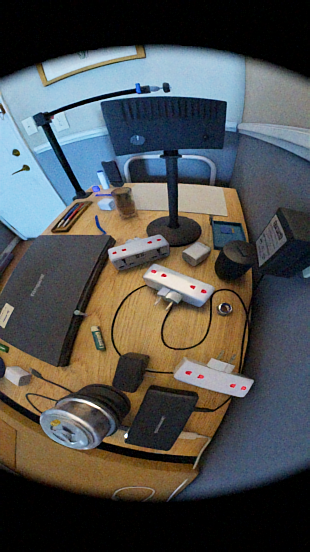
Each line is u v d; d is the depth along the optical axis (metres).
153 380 0.195
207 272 0.287
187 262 0.303
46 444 0.079
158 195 0.439
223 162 0.479
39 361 0.214
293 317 0.134
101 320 0.255
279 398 0.086
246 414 0.109
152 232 0.335
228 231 0.334
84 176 0.664
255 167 0.266
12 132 0.297
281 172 0.163
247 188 0.344
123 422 0.149
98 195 0.480
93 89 0.163
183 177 0.609
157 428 0.124
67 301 0.249
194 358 0.210
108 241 0.318
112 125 0.102
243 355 0.202
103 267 0.313
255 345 0.193
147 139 0.131
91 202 0.453
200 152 0.456
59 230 0.384
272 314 0.180
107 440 0.121
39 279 0.279
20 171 0.557
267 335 0.173
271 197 0.215
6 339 0.212
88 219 0.408
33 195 0.829
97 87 0.155
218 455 0.069
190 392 0.168
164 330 0.239
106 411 0.118
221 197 0.416
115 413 0.125
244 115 0.222
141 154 0.511
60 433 0.066
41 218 1.111
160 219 0.355
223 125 0.112
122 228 0.371
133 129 0.113
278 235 0.117
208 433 0.124
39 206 0.952
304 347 0.098
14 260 1.391
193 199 0.415
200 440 0.116
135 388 0.145
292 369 0.097
